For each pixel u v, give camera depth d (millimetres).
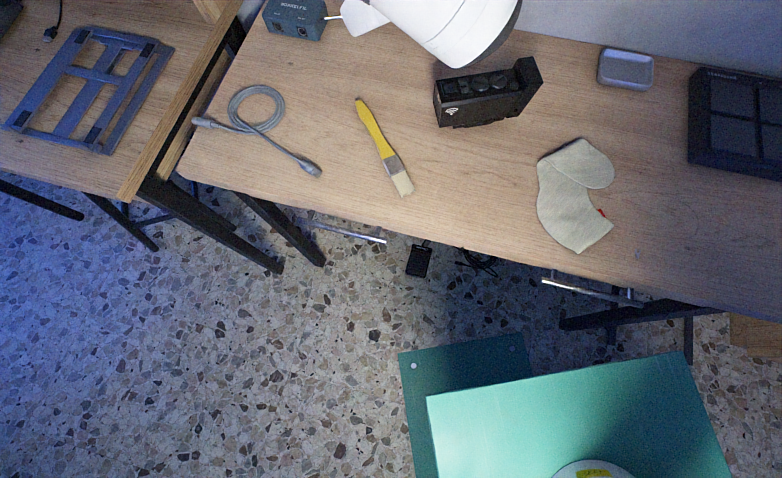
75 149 554
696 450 388
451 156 543
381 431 1083
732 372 1127
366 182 530
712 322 1177
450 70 596
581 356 1147
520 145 548
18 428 1097
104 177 537
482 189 524
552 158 522
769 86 542
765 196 516
